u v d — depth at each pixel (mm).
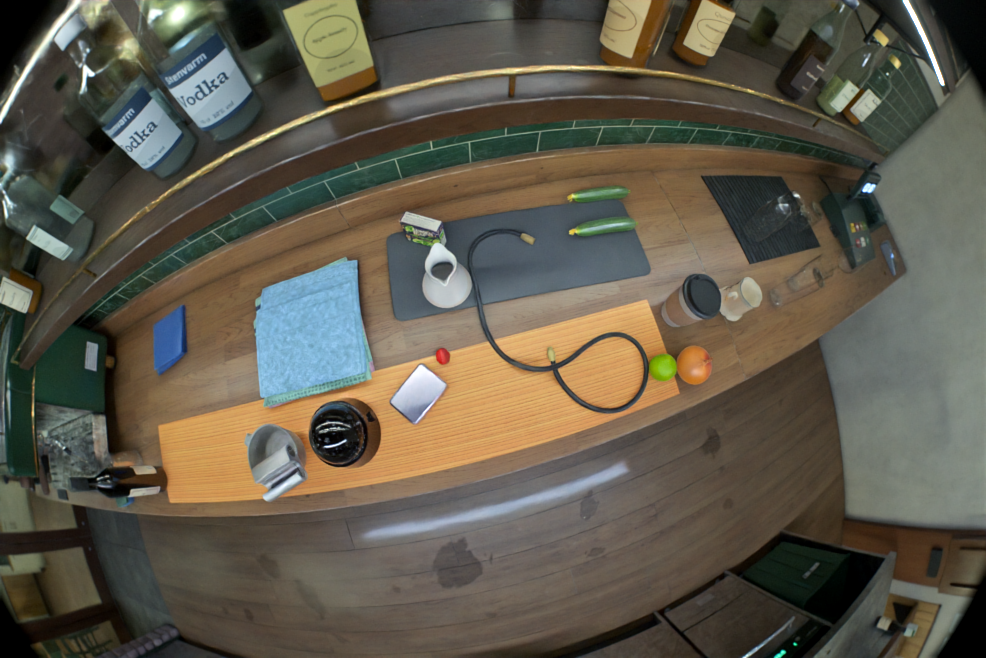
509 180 667
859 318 1137
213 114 201
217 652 943
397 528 1298
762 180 740
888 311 894
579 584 1219
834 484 1254
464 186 651
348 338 579
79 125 128
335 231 661
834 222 695
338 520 1297
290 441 548
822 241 696
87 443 432
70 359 369
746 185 729
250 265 651
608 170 697
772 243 675
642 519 1300
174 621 957
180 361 587
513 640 1135
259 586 1158
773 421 1402
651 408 570
